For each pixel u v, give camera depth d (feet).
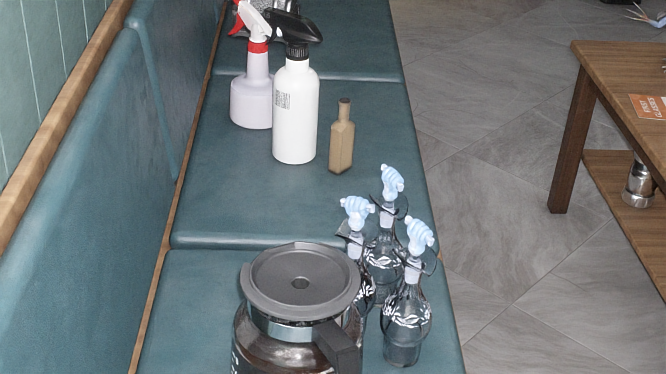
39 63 2.824
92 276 2.271
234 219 3.757
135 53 2.922
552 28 10.121
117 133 2.621
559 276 6.013
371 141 4.432
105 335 2.343
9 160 2.564
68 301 2.074
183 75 3.737
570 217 6.665
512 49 9.495
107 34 2.913
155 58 3.220
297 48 3.891
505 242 6.325
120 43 2.875
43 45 2.860
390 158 4.294
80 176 2.238
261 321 2.560
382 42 5.570
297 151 4.132
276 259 2.706
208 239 3.650
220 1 5.041
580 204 6.834
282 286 2.606
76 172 2.218
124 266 2.582
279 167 4.155
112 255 2.467
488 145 7.576
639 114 5.086
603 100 5.777
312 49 5.404
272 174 4.096
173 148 3.417
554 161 7.403
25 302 1.813
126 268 2.602
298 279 2.662
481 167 7.241
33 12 2.741
